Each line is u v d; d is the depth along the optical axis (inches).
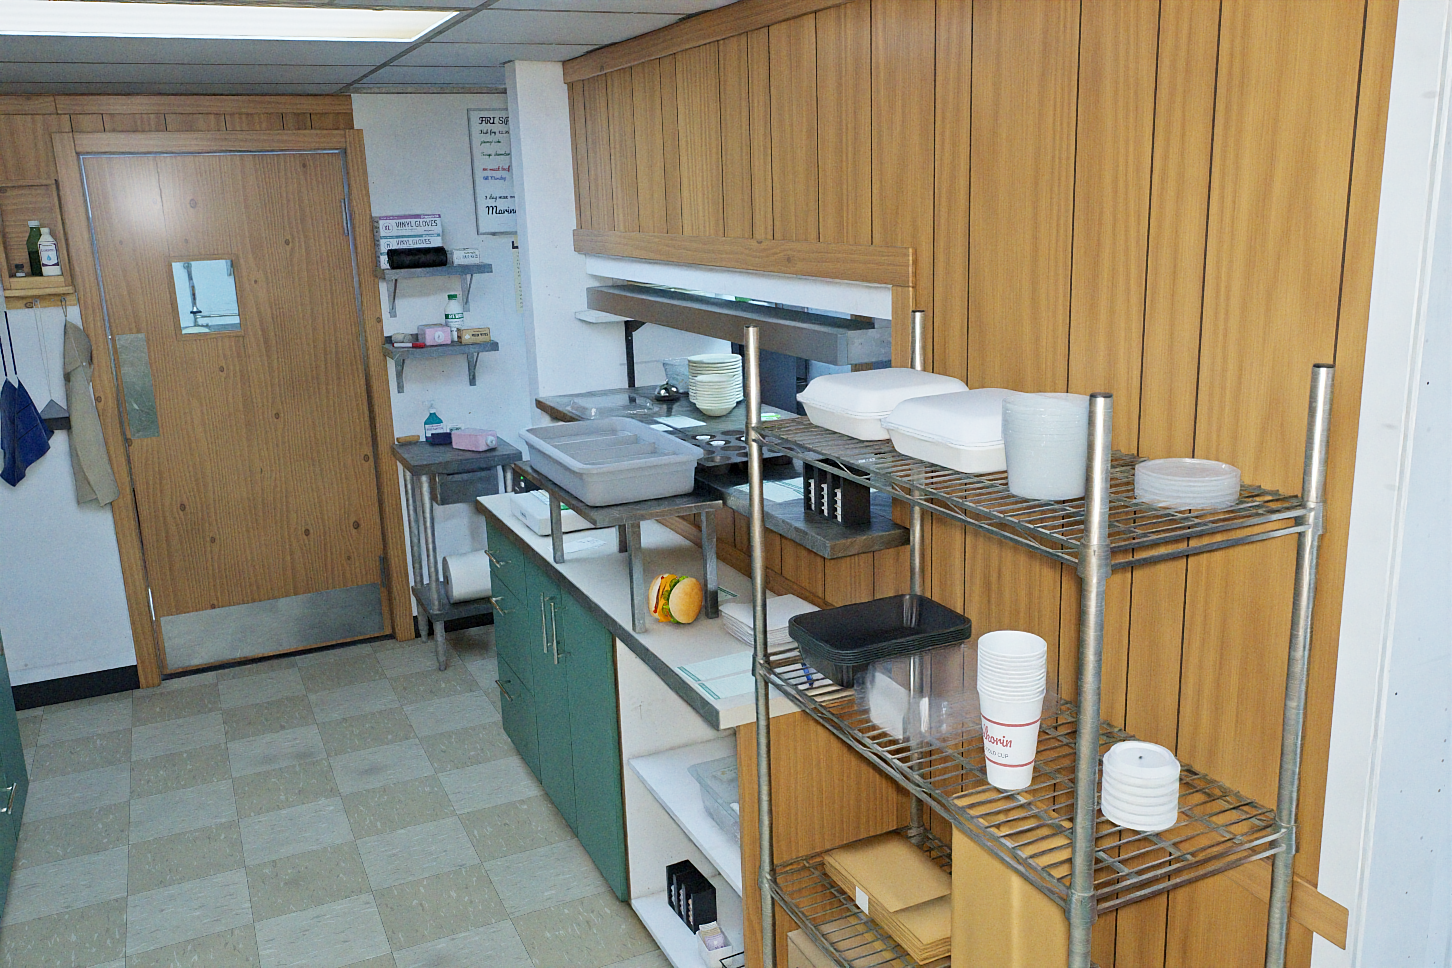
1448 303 52.04
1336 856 58.91
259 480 192.53
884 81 86.02
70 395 174.15
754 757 89.88
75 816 149.79
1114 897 75.00
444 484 184.39
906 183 85.19
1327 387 54.92
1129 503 57.83
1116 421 69.30
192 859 138.91
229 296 296.95
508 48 133.19
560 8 105.55
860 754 94.00
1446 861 63.94
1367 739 56.44
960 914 73.41
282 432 192.53
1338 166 54.43
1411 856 59.04
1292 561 59.50
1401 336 52.23
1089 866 54.64
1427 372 52.38
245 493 192.04
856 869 84.84
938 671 88.71
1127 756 61.43
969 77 77.30
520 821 144.44
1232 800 65.13
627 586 115.93
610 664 114.30
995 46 74.61
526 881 131.85
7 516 176.00
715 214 114.45
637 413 140.82
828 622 83.97
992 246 77.41
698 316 115.16
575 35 123.25
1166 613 67.72
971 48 76.72
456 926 124.26
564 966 117.21
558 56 142.22
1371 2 52.02
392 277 182.59
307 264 189.05
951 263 81.62
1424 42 49.66
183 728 173.65
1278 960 61.94
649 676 115.36
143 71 141.63
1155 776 59.73
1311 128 55.42
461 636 205.58
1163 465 65.24
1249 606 62.30
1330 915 59.62
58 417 174.02
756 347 78.79
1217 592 64.13
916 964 77.02
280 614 198.09
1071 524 74.00
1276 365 58.83
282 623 198.51
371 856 138.04
